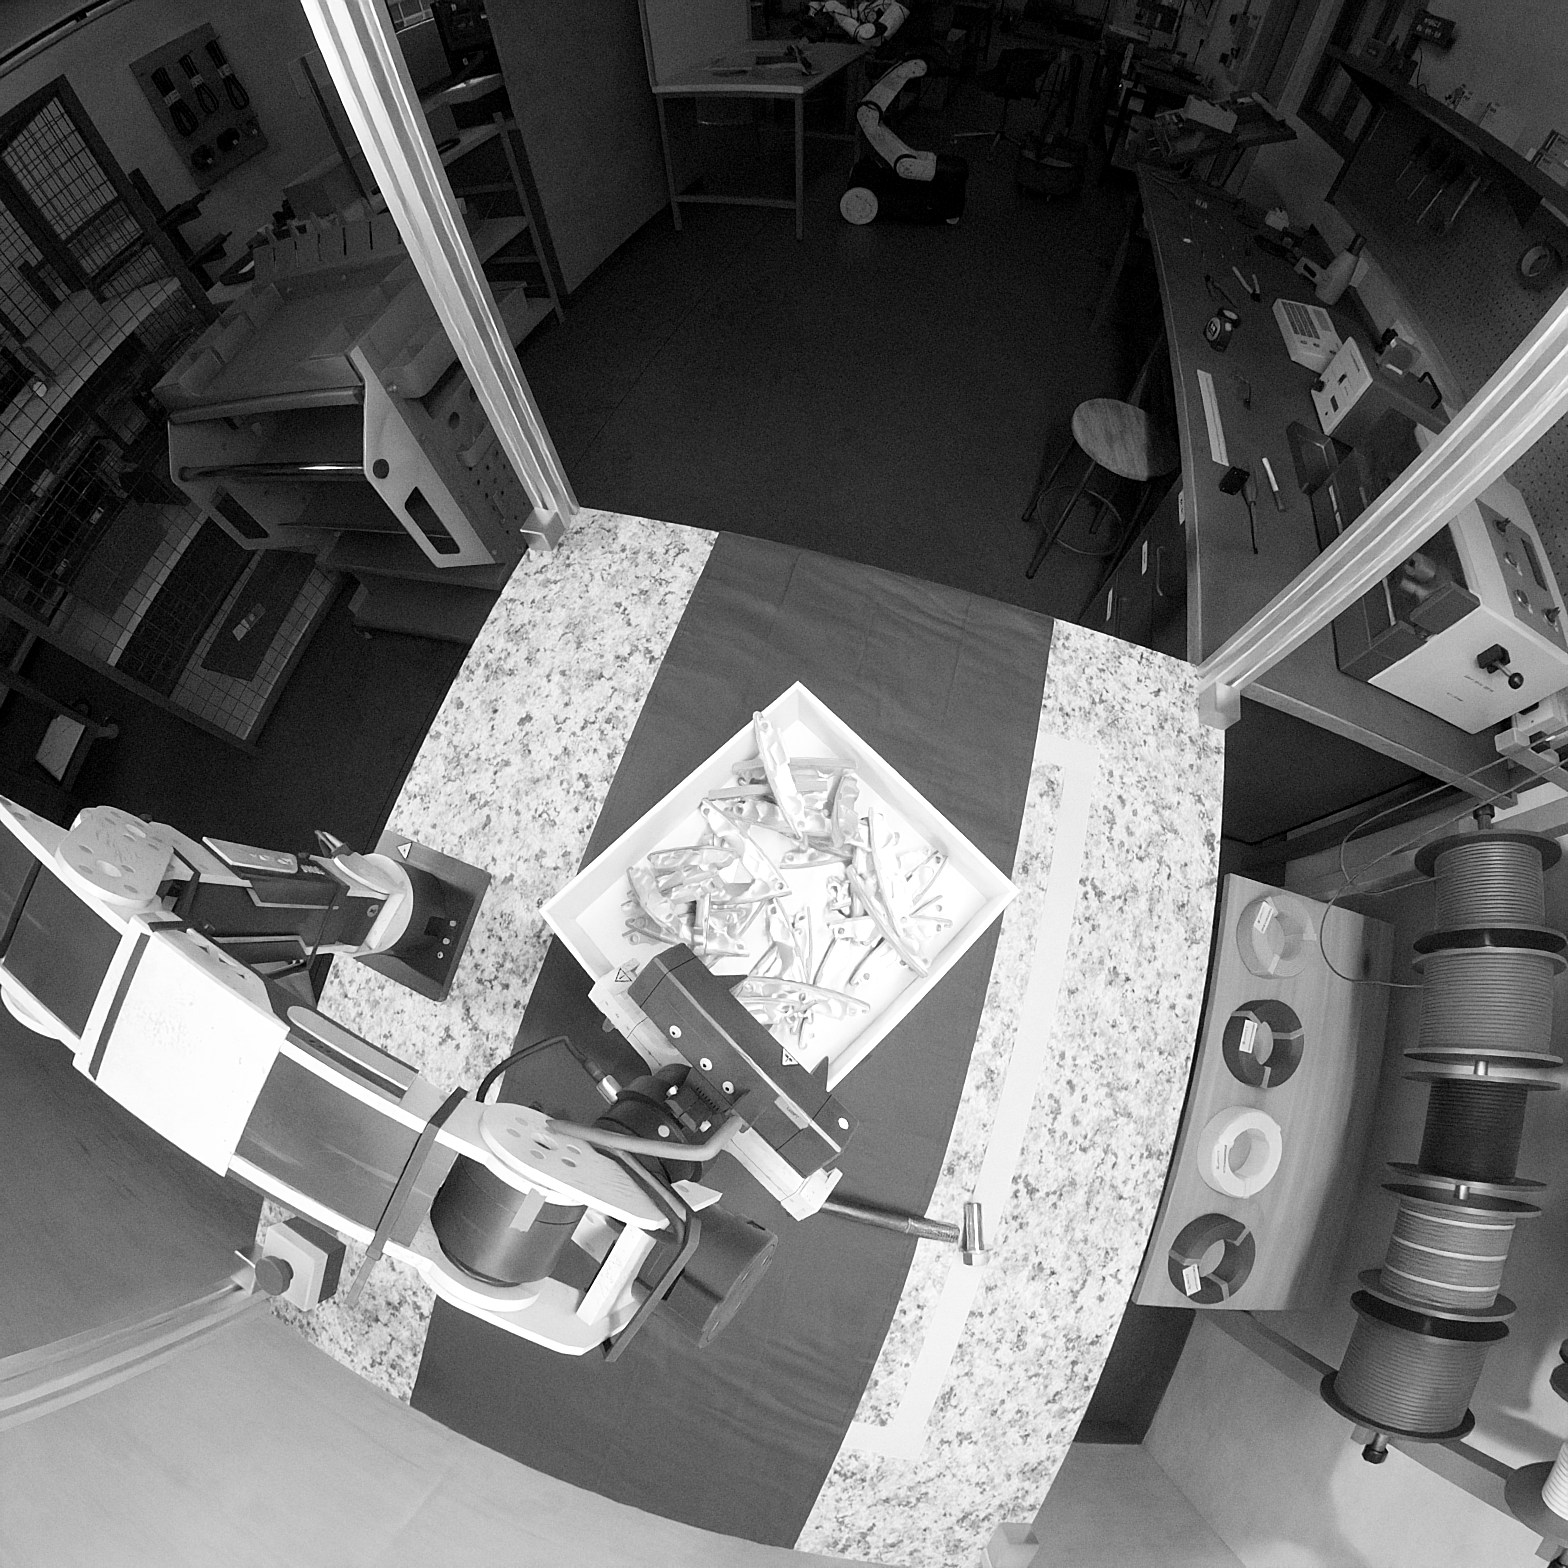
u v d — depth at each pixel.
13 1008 0.121
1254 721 0.955
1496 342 0.697
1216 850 0.584
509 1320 0.169
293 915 0.338
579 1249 0.465
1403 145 0.828
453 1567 0.353
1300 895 0.919
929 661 0.662
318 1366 0.594
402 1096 0.181
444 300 0.429
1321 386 0.940
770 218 2.624
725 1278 0.206
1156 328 2.010
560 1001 0.546
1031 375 2.115
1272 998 0.861
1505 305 0.646
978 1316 0.439
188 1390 0.398
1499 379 0.223
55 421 0.924
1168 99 2.532
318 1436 0.462
